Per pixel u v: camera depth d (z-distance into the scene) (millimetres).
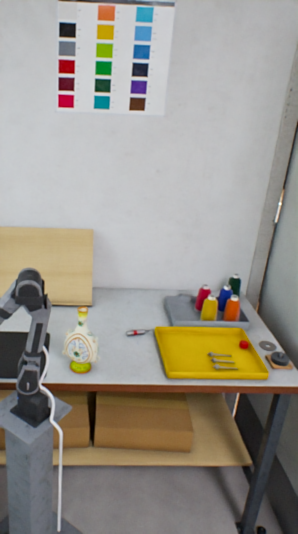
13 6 1597
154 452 1850
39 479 1326
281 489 1837
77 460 1797
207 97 1740
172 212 1924
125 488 1978
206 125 1782
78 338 1432
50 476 1377
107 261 2008
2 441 1806
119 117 1760
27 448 1242
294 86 1719
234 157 1837
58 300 1876
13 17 1611
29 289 1070
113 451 1846
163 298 1969
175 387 1451
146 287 2066
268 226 1947
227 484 2019
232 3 1614
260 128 1793
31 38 1640
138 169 1845
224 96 1740
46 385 1432
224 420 2033
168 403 1951
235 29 1648
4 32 1629
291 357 1788
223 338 1695
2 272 1876
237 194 1901
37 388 1193
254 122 1783
